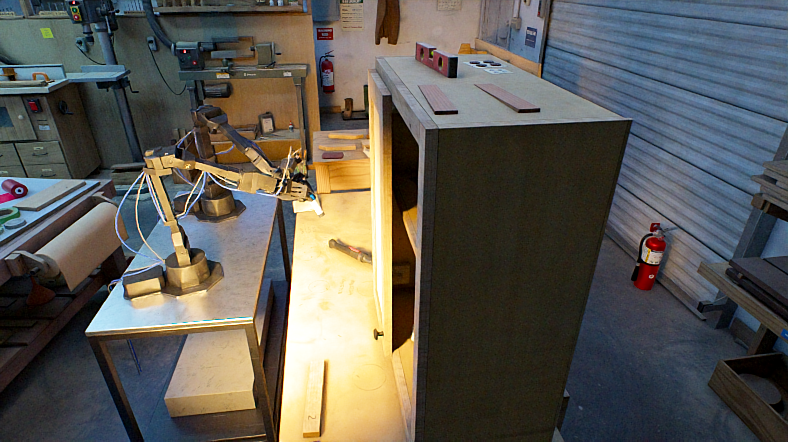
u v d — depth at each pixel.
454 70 0.910
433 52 0.980
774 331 1.726
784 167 1.712
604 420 1.938
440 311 0.776
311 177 4.227
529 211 0.708
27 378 2.138
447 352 0.824
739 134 2.237
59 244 1.879
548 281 0.780
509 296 0.783
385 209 1.016
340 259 1.719
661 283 2.769
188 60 3.733
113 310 1.398
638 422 1.930
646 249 2.641
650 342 2.346
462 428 0.931
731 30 2.255
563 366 0.887
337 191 3.957
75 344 2.333
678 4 2.594
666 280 2.769
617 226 3.216
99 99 4.110
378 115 1.042
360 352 1.299
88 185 2.268
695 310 2.545
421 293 0.752
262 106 4.348
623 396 2.048
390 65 1.039
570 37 3.711
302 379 1.213
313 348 1.313
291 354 1.292
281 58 4.173
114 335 1.334
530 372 0.881
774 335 2.154
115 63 3.755
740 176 2.256
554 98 0.769
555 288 0.790
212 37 3.952
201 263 1.494
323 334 1.363
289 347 1.316
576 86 3.662
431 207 0.679
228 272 1.575
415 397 0.874
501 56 3.183
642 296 2.678
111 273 2.511
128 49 3.958
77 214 2.126
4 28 3.755
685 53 2.549
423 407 0.883
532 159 0.666
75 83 3.976
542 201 0.703
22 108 3.532
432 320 0.783
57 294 2.305
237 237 1.782
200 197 1.973
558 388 0.916
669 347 2.315
